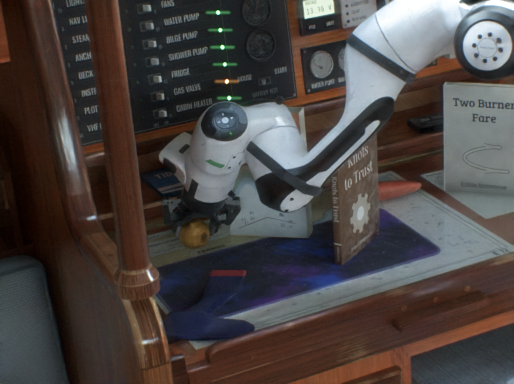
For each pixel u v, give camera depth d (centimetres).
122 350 163.0
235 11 206.0
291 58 212.6
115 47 136.2
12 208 207.0
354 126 171.7
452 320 189.4
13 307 197.2
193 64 204.9
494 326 193.9
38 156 187.2
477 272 185.5
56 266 194.6
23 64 181.3
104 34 135.1
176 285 191.6
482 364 226.9
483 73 160.5
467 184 217.0
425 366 227.8
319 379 181.5
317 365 180.4
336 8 213.5
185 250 204.3
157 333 150.2
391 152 236.1
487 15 158.8
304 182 174.5
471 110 210.8
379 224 207.2
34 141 187.4
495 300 192.0
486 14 158.9
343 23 215.2
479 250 196.1
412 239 200.7
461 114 211.9
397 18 167.9
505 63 159.1
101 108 139.4
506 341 234.0
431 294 182.9
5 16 185.8
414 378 224.4
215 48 206.0
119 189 143.0
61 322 202.4
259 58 209.9
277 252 200.0
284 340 173.5
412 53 168.4
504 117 209.1
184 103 205.9
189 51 204.1
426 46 168.0
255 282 190.5
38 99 176.8
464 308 182.7
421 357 230.9
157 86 203.0
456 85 210.0
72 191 170.1
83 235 167.2
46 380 202.2
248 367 172.3
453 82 211.7
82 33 195.4
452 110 212.2
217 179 181.4
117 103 138.6
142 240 146.6
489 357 229.1
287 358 177.4
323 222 209.6
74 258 179.2
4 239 221.6
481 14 159.2
